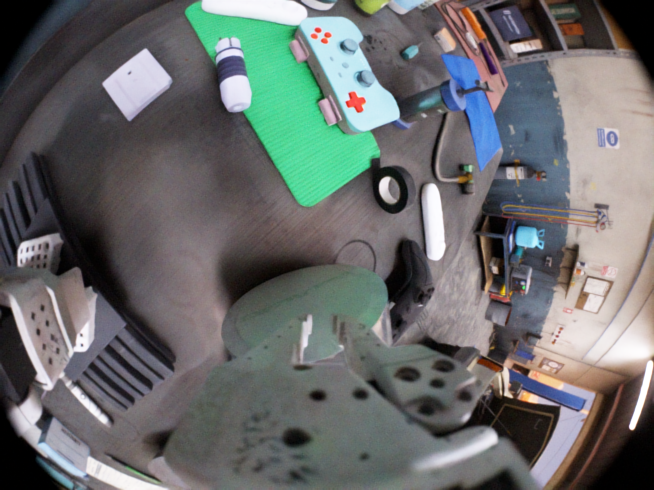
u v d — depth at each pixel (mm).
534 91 931
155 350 150
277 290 188
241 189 191
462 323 2595
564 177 1161
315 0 164
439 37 304
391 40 252
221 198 183
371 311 129
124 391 121
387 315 134
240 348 117
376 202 272
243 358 60
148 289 156
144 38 99
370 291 152
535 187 1544
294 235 224
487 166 461
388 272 301
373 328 115
